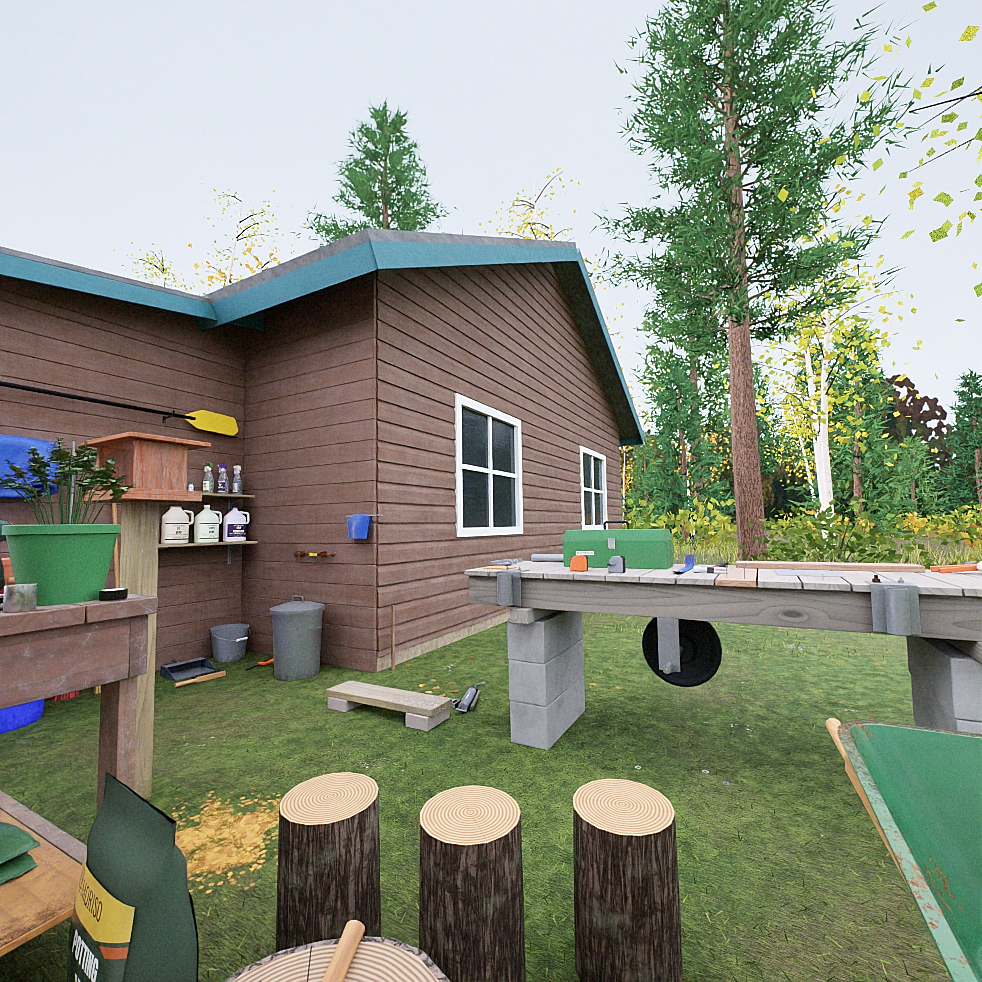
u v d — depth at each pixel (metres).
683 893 1.330
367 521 3.411
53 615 0.974
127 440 1.800
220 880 1.406
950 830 0.744
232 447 4.120
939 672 1.649
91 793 1.879
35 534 1.011
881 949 1.147
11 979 1.105
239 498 4.016
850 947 1.153
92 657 1.044
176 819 1.705
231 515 3.909
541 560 2.825
